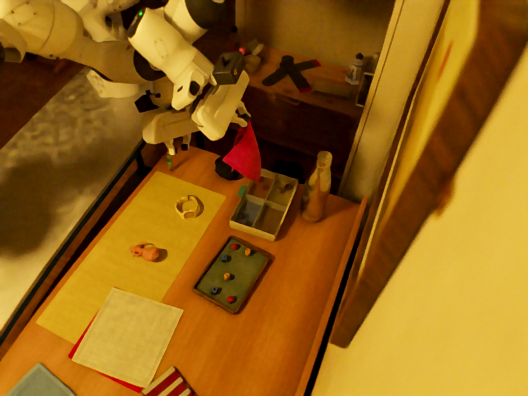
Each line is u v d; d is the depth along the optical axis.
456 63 0.326
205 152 1.352
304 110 2.290
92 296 1.019
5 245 1.056
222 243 1.134
